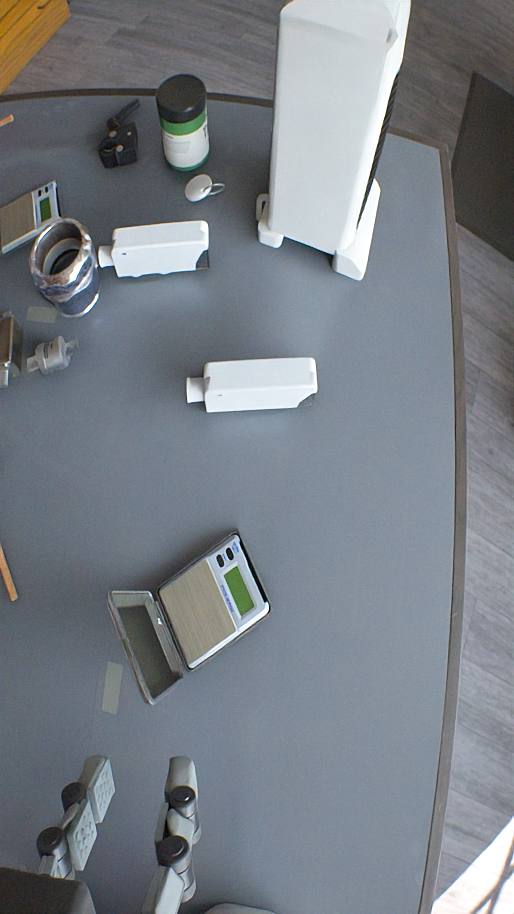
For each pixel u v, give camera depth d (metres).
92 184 0.531
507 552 1.290
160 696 0.306
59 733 0.375
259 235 0.501
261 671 0.397
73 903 0.085
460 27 2.012
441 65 1.885
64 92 0.583
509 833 1.074
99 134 0.556
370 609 0.412
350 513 0.434
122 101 0.574
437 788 0.370
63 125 0.563
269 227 0.492
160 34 1.874
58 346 0.439
